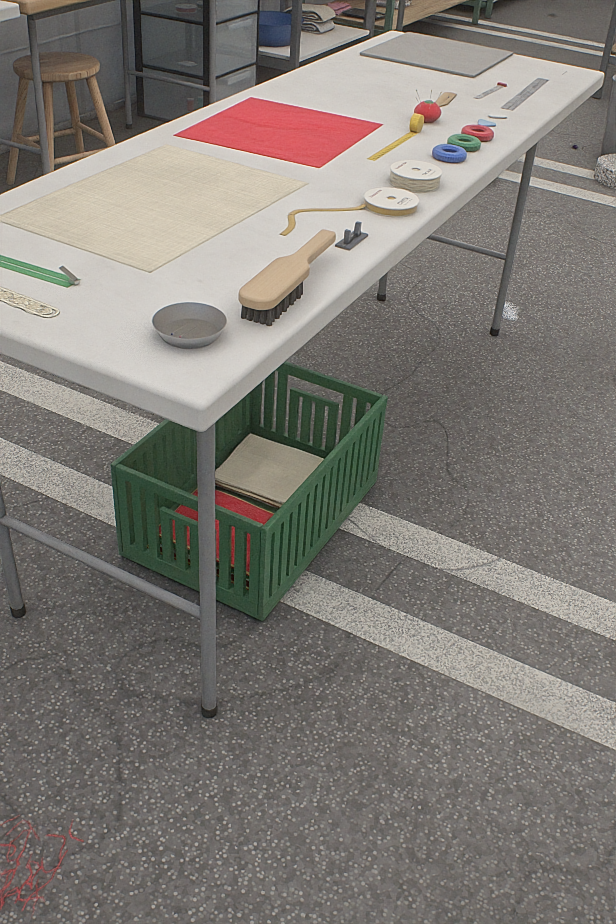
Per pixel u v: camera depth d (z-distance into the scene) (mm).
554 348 2629
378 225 1408
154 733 1527
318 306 1191
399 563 1888
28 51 3550
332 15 4594
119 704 1568
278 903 1309
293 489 1980
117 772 1463
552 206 3497
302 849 1379
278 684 1624
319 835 1399
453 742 1548
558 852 1397
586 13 6594
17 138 3230
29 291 1176
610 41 4576
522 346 2626
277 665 1658
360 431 1857
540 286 2940
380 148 1691
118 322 1126
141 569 1829
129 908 1289
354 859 1371
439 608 1794
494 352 2589
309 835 1398
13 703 1555
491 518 2018
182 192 1465
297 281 1172
